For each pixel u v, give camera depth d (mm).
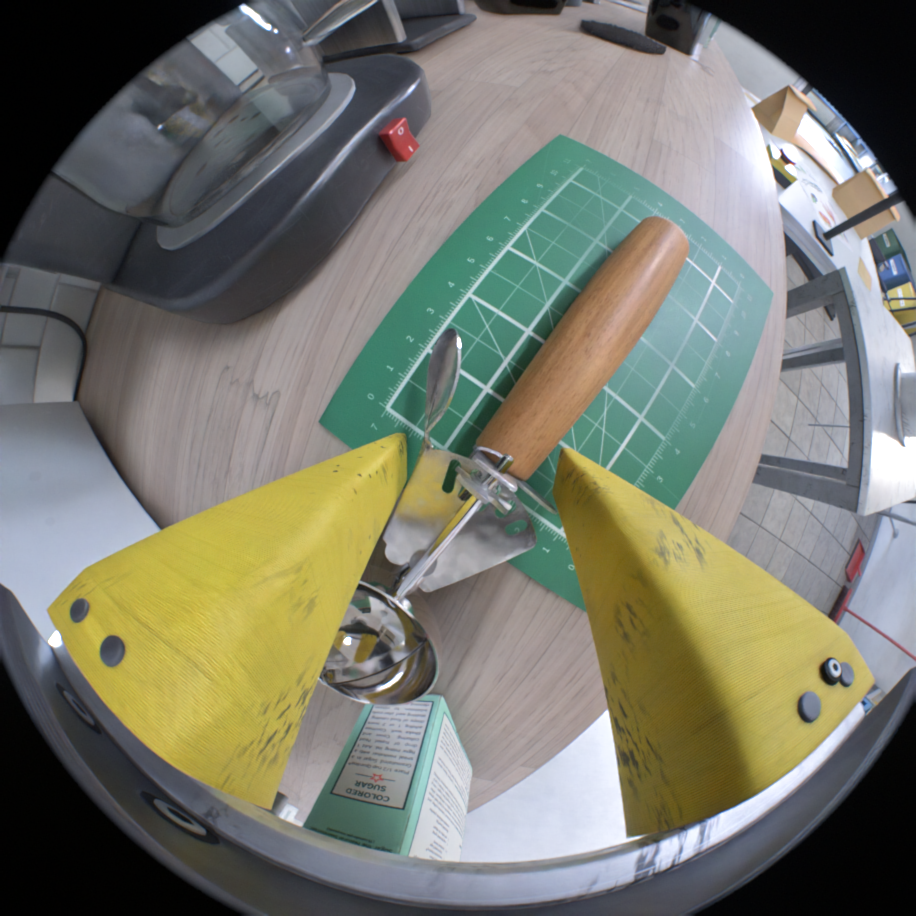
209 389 125
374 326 114
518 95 92
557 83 87
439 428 113
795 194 192
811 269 699
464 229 104
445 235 108
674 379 102
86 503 84
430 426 90
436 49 86
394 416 114
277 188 72
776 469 332
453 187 104
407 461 115
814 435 859
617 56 69
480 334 108
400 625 122
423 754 88
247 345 120
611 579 51
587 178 96
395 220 108
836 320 744
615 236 98
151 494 139
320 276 114
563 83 86
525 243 103
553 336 89
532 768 131
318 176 71
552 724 125
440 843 56
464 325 109
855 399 155
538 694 123
